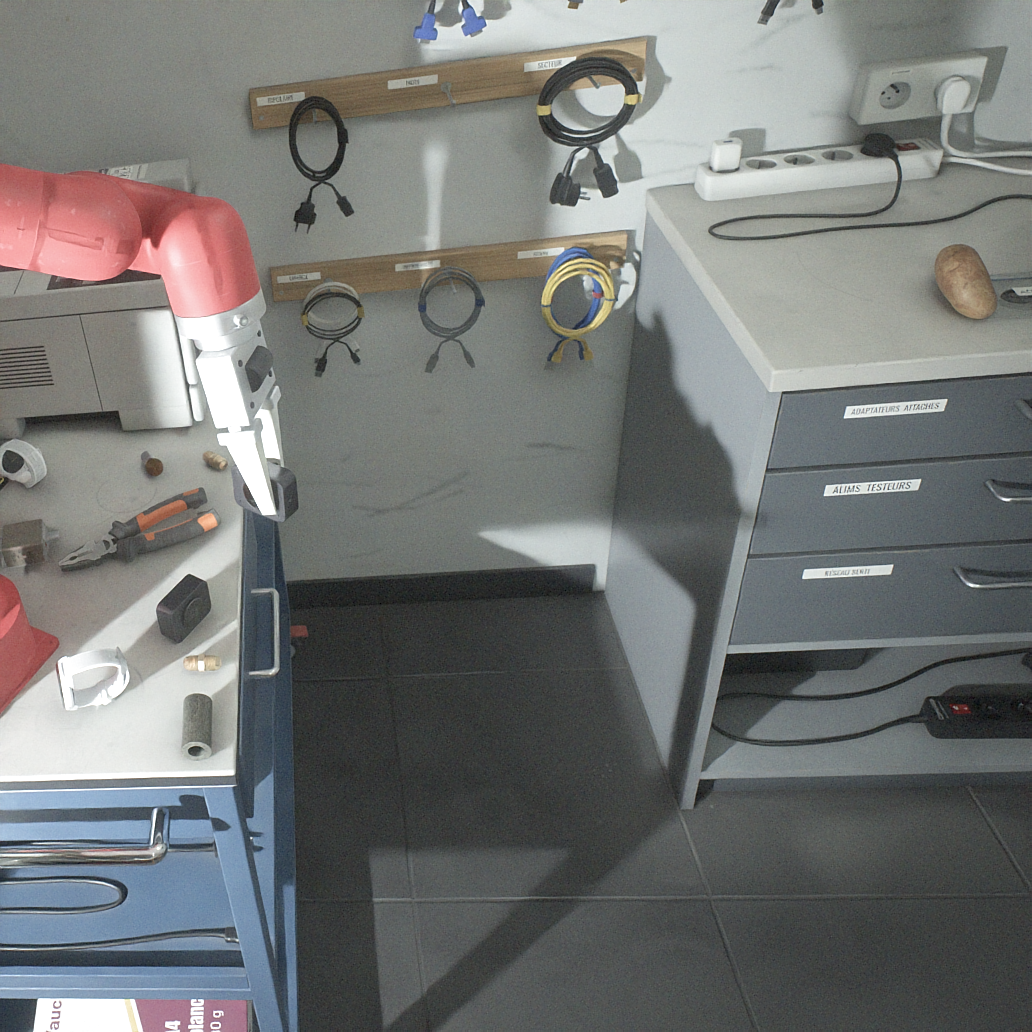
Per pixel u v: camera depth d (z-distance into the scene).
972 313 1.231
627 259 1.711
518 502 2.028
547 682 1.987
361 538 2.116
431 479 2.012
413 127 1.611
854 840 1.656
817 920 1.569
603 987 1.542
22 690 1.066
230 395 0.881
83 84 1.613
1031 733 1.633
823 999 1.483
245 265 0.850
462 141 1.618
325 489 2.048
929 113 1.498
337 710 2.012
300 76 1.579
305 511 2.085
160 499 1.275
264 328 1.844
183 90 1.606
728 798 1.745
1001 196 1.440
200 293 0.847
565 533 2.065
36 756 0.997
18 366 1.344
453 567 2.142
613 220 1.674
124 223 0.814
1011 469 1.293
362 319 1.817
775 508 1.358
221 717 0.999
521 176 1.643
